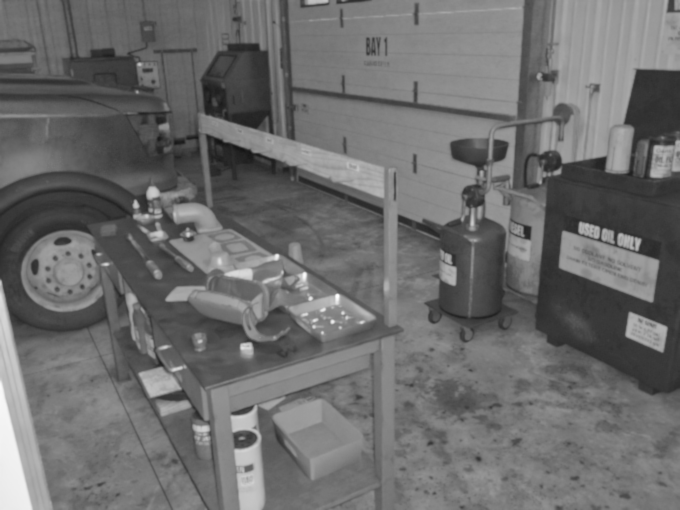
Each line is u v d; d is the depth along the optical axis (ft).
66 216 12.243
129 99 12.608
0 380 2.318
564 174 10.986
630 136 10.938
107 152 12.519
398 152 18.810
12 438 2.400
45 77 13.853
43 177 11.895
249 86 25.180
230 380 5.534
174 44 30.871
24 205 13.824
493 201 15.674
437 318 12.866
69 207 12.318
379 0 18.161
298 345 6.113
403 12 17.313
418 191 18.318
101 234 9.673
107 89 13.185
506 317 12.402
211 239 9.300
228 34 29.017
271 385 6.130
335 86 21.250
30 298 12.383
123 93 12.873
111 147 12.533
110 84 16.017
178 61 31.193
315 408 8.009
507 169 15.043
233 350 6.054
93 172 12.447
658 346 9.845
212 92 26.205
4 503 2.458
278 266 7.272
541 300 11.831
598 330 10.805
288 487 6.960
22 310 12.325
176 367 6.232
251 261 8.091
